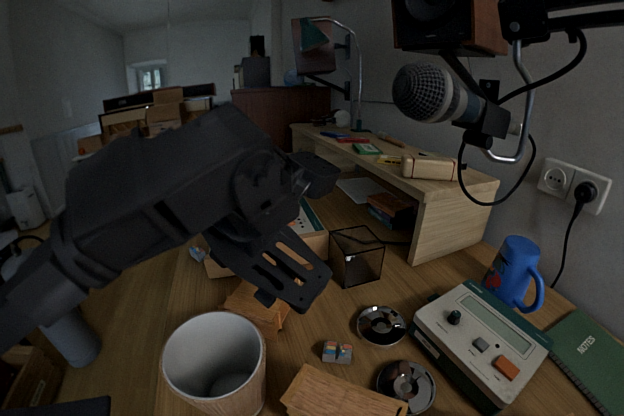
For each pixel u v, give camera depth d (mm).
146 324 1085
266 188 132
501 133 212
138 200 90
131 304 1195
